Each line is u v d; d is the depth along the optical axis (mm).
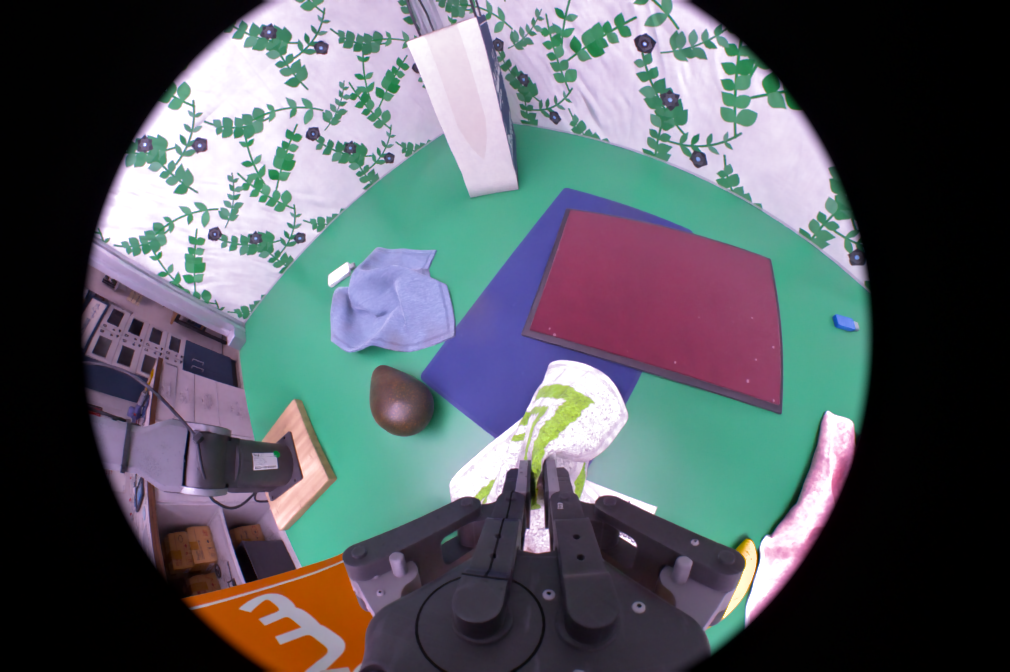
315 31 246
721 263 233
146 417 724
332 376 351
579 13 205
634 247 279
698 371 204
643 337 236
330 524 257
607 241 293
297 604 86
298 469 279
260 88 262
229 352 2173
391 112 471
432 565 72
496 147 327
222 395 1333
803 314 179
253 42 193
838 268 167
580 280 283
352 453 290
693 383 204
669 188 312
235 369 1977
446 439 266
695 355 210
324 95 353
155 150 189
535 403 191
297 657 51
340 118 409
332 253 491
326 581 120
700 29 125
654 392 221
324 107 371
